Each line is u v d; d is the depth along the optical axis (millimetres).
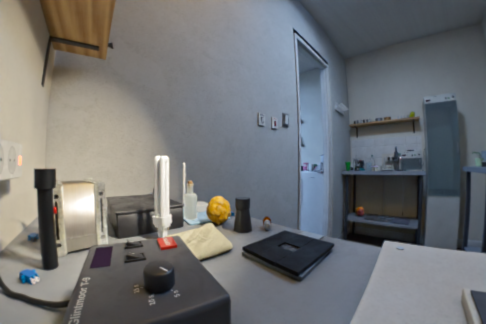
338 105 2339
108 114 661
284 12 1580
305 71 3441
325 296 201
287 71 1559
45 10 324
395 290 155
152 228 409
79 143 584
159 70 813
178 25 875
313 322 163
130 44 714
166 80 838
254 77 1264
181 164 889
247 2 1237
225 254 327
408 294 144
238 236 417
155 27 791
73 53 556
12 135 259
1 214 211
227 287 230
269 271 269
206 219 533
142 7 741
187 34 912
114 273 138
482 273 130
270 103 1378
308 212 2735
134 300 111
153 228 411
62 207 248
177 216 459
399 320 118
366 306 144
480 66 1427
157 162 378
